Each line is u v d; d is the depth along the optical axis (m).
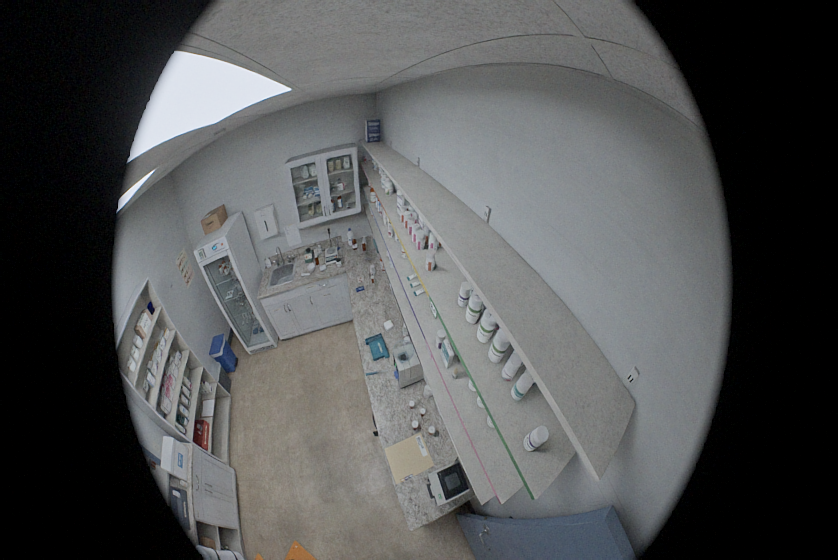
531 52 0.299
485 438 0.710
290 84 0.629
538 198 0.528
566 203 0.439
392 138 1.750
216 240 1.451
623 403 0.273
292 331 2.652
